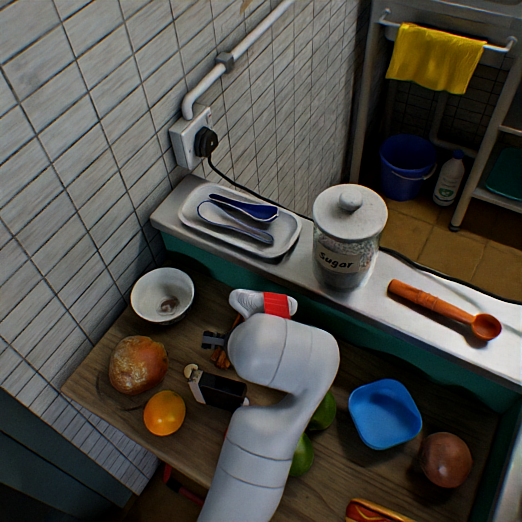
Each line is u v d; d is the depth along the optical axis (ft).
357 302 2.585
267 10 3.386
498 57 4.631
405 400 2.661
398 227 6.497
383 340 2.743
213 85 3.169
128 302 3.289
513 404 2.550
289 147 4.688
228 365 2.843
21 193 2.185
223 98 3.333
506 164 6.032
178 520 4.652
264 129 4.067
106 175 2.621
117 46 2.339
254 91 3.670
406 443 2.606
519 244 6.233
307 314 2.981
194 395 2.726
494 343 2.411
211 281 3.263
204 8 2.790
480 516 2.243
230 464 1.573
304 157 5.152
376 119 7.155
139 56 2.491
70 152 2.340
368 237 2.243
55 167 2.296
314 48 4.307
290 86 4.182
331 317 2.856
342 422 2.687
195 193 3.043
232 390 2.525
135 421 2.755
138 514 4.699
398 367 2.850
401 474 2.521
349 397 2.764
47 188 2.303
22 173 2.149
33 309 2.534
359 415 2.682
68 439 3.300
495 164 5.970
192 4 2.688
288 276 2.702
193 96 2.893
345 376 2.836
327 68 4.750
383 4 4.703
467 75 4.577
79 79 2.219
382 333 2.694
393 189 6.582
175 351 2.987
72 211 2.504
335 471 2.547
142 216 3.049
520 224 6.412
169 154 3.043
